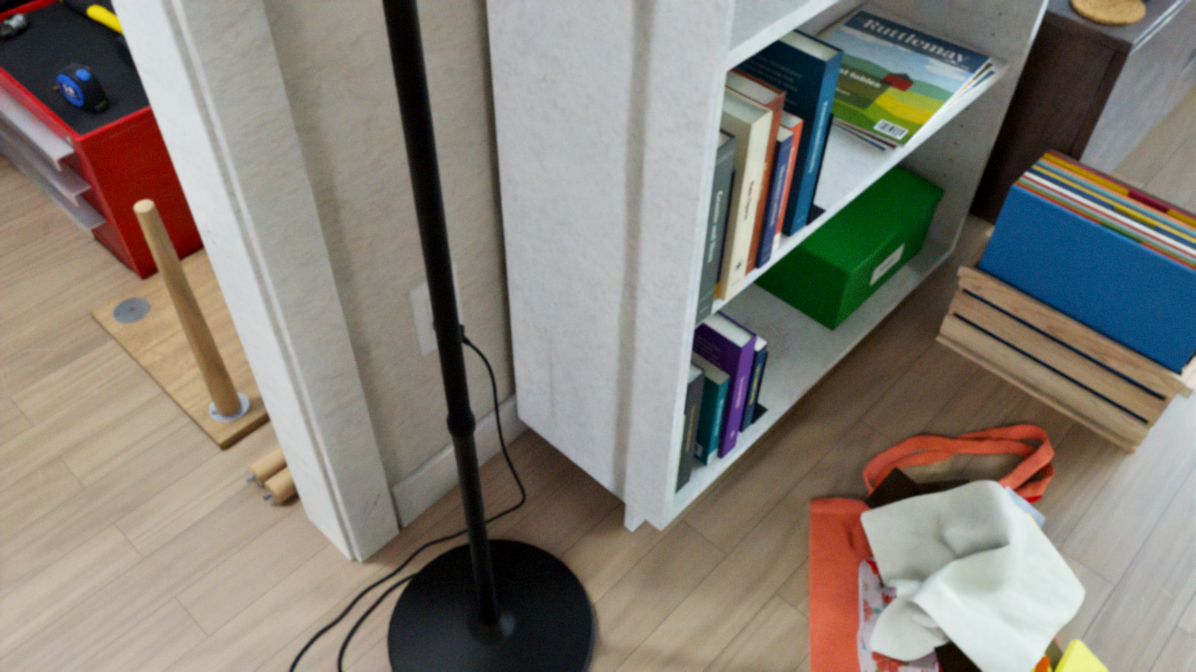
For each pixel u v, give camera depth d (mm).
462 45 995
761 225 1071
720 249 1001
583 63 907
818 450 1490
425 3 930
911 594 1252
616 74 883
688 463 1311
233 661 1254
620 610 1308
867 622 1294
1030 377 1551
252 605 1307
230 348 1594
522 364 1342
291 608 1305
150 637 1275
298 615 1298
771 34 836
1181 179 1951
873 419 1532
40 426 1505
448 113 1032
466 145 1079
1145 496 1440
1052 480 1457
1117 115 1528
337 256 1021
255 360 1122
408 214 1068
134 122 1555
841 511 1405
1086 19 1391
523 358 1329
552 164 1031
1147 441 1508
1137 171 1967
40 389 1555
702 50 794
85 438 1491
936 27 1479
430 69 980
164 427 1507
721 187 929
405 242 1089
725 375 1248
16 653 1258
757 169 969
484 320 1286
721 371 1252
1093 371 1462
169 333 1615
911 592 1253
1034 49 1451
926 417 1535
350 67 904
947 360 1617
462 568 1324
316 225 957
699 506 1420
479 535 1084
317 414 1110
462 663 1229
